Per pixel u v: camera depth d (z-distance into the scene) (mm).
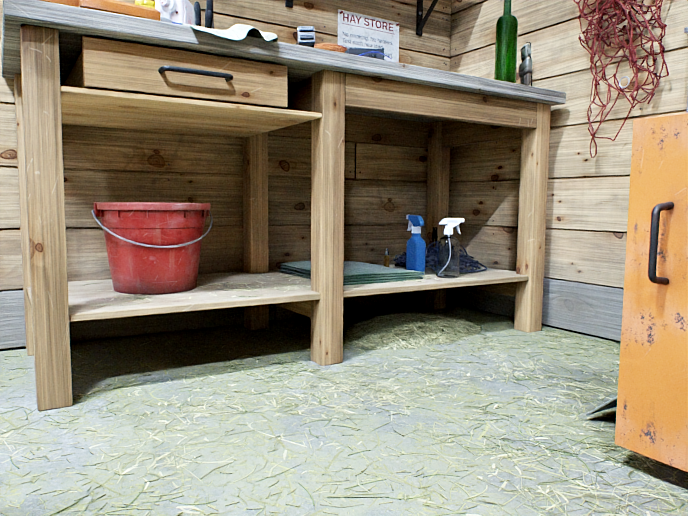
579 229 2009
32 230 1188
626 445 959
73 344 1813
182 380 1455
